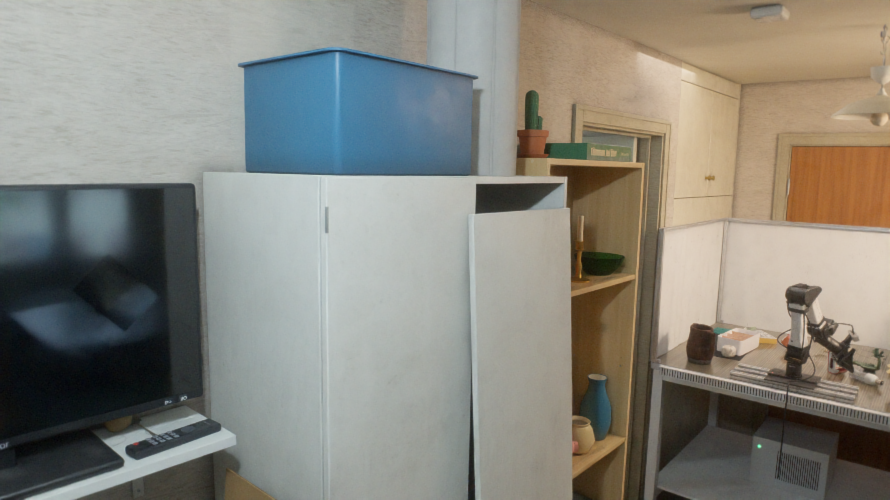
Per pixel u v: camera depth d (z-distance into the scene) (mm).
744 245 3673
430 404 1259
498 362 1363
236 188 1189
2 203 923
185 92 1245
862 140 3492
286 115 1160
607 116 2577
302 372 1092
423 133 1246
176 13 1213
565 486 1609
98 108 1124
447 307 1269
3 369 945
